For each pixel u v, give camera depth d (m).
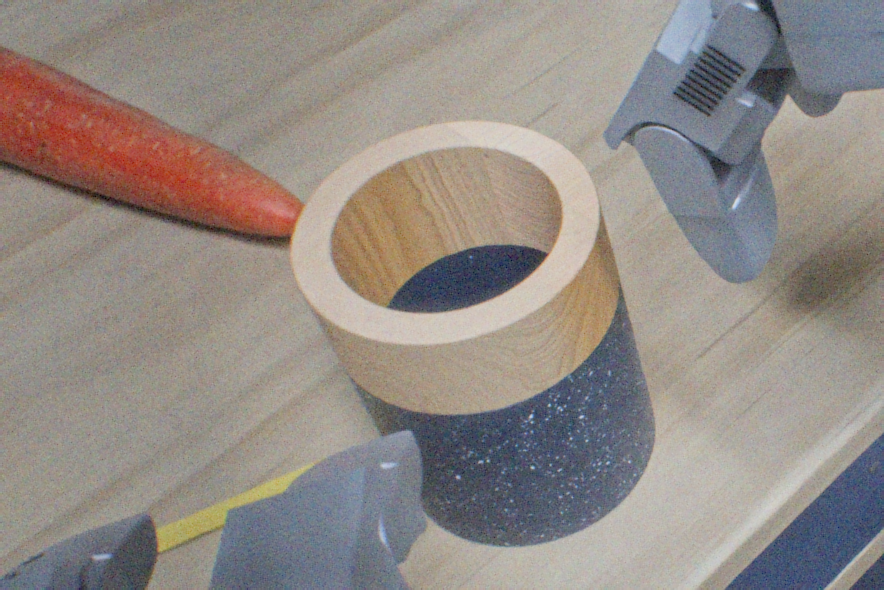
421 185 0.409
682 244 0.515
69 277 0.518
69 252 0.525
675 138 0.296
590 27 0.587
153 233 0.529
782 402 0.472
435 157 0.403
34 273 0.520
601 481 0.434
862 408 0.469
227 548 0.258
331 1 0.603
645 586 0.434
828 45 0.257
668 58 0.277
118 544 0.292
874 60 0.258
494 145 0.401
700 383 0.478
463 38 0.586
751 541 0.447
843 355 0.482
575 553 0.442
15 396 0.488
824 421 0.467
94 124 0.513
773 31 0.262
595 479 0.431
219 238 0.527
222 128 0.561
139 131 0.513
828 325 0.490
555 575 0.437
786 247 0.512
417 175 0.405
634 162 0.541
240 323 0.502
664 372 0.481
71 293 0.514
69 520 0.458
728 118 0.286
